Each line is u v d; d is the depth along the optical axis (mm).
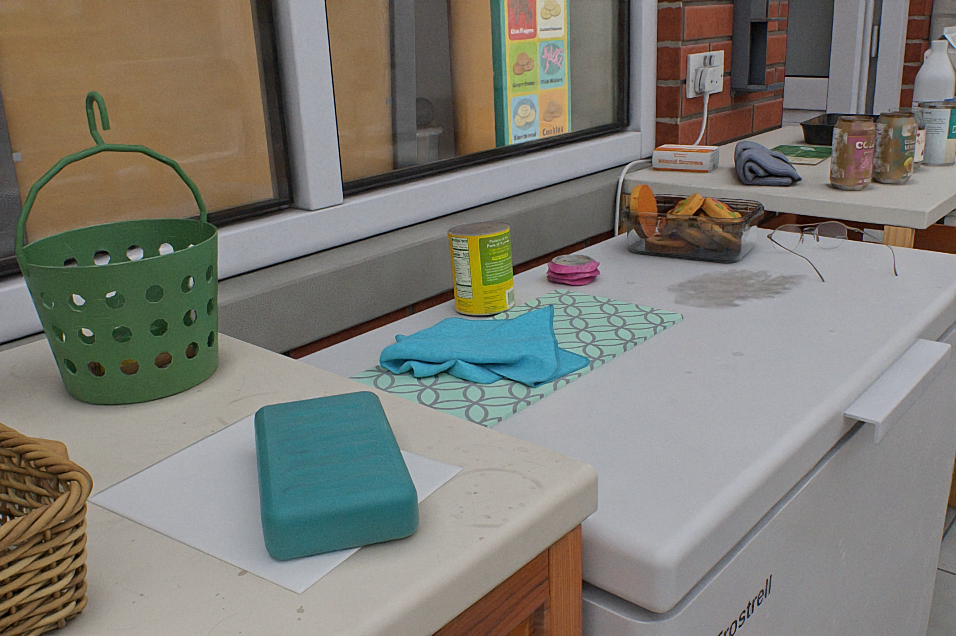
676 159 1659
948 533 2050
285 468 547
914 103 1700
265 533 505
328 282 1151
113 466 632
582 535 648
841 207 1376
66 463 471
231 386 761
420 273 1278
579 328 1020
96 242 816
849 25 2932
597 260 1297
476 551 519
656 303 1102
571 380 886
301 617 464
